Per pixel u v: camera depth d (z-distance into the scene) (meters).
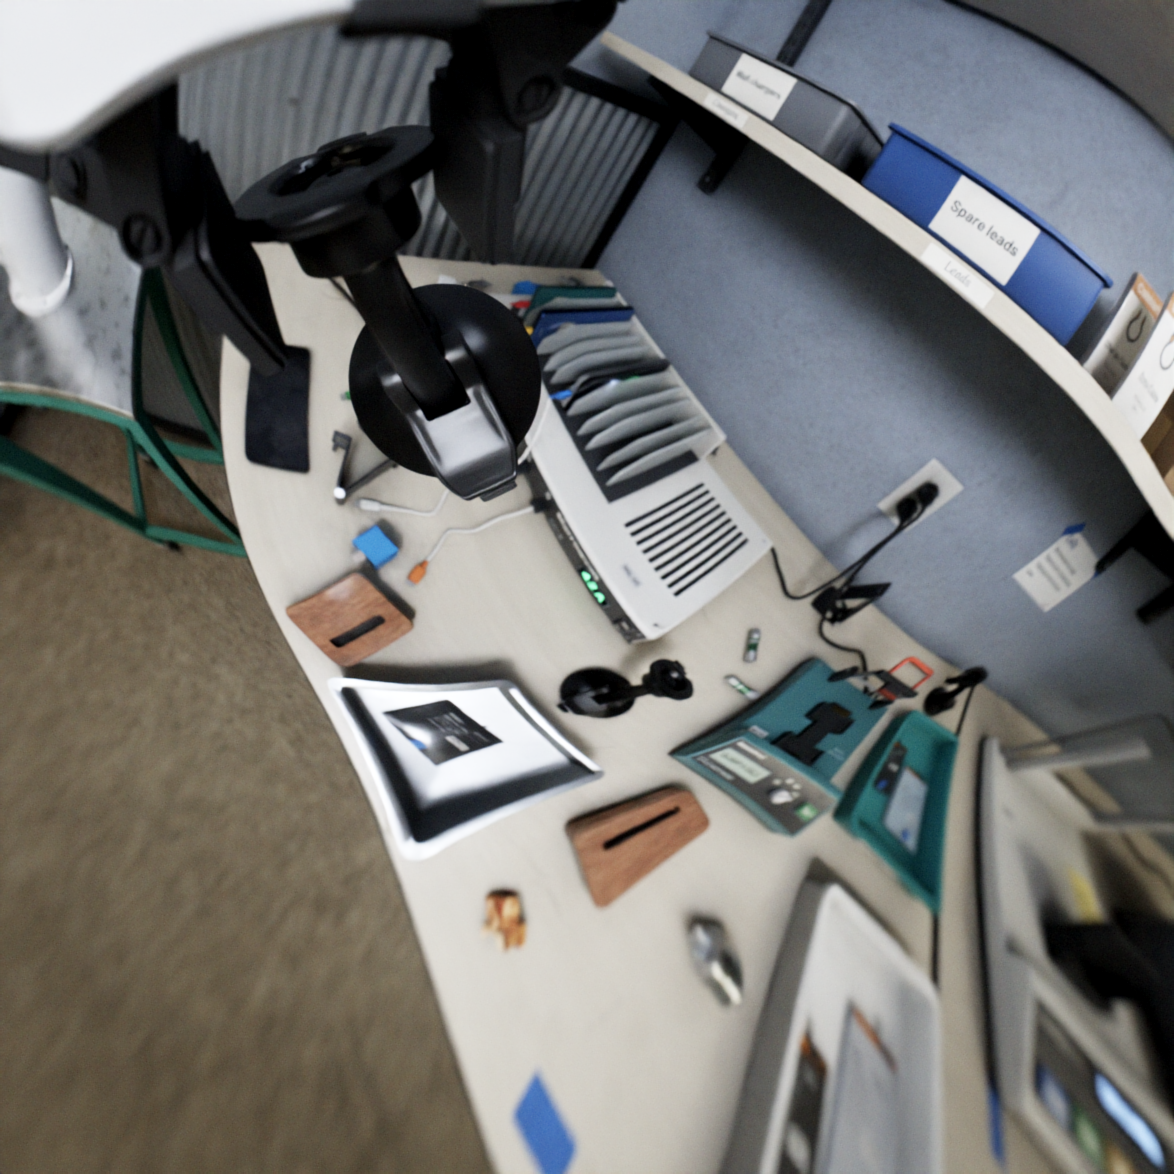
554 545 0.317
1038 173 0.367
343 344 0.386
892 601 0.322
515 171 0.077
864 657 0.216
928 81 0.490
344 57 0.421
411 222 0.086
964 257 0.241
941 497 0.352
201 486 0.309
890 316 0.481
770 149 0.353
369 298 0.083
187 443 0.375
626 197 0.856
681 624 0.270
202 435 0.435
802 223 0.601
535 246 0.813
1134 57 0.198
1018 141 0.391
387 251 0.078
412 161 0.073
